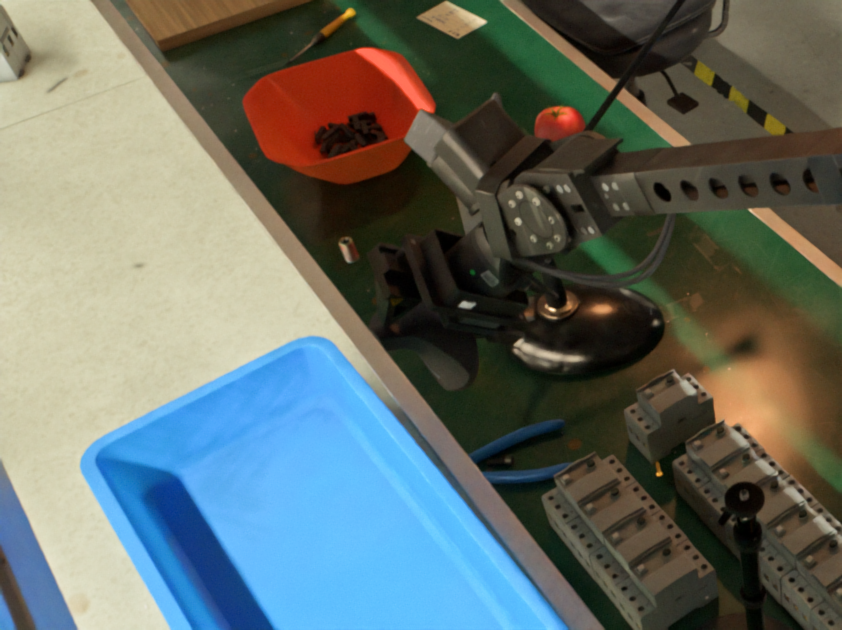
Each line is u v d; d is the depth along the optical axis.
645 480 1.114
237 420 0.700
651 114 1.488
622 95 1.514
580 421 1.162
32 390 0.739
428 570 0.647
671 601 0.981
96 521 0.674
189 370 0.750
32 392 0.738
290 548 0.657
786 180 0.712
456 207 1.374
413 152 1.441
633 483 1.054
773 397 1.181
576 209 0.798
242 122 1.482
